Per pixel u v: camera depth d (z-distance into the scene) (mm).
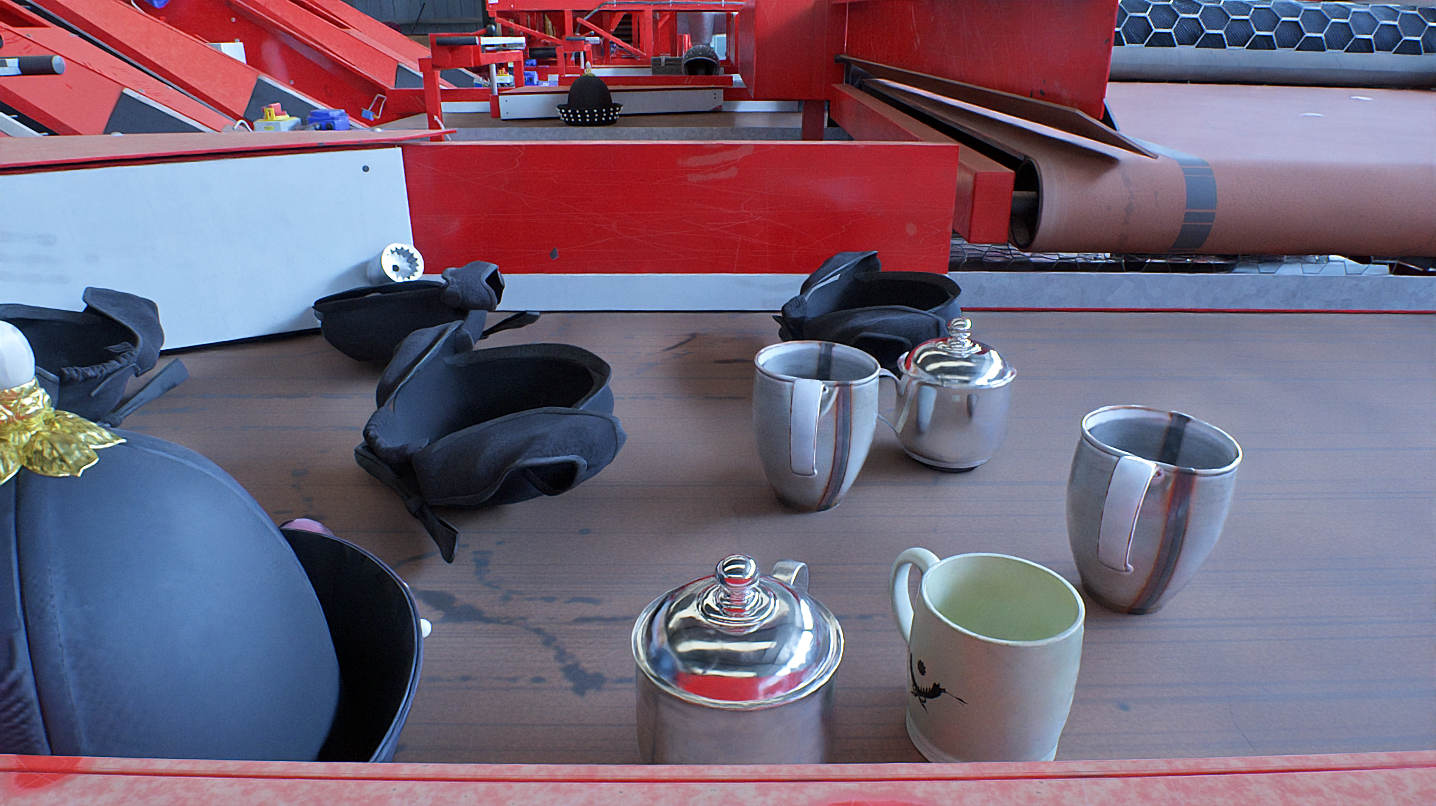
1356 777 146
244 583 323
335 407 810
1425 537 598
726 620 358
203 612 303
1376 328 1042
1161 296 1087
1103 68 994
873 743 426
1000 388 657
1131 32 2415
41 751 264
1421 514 628
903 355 710
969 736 391
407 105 3939
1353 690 456
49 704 265
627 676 471
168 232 889
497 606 528
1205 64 2354
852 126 2047
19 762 148
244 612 318
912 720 423
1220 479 469
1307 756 150
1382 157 1133
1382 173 1068
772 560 576
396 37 7034
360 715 430
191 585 303
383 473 654
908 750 421
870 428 608
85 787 143
